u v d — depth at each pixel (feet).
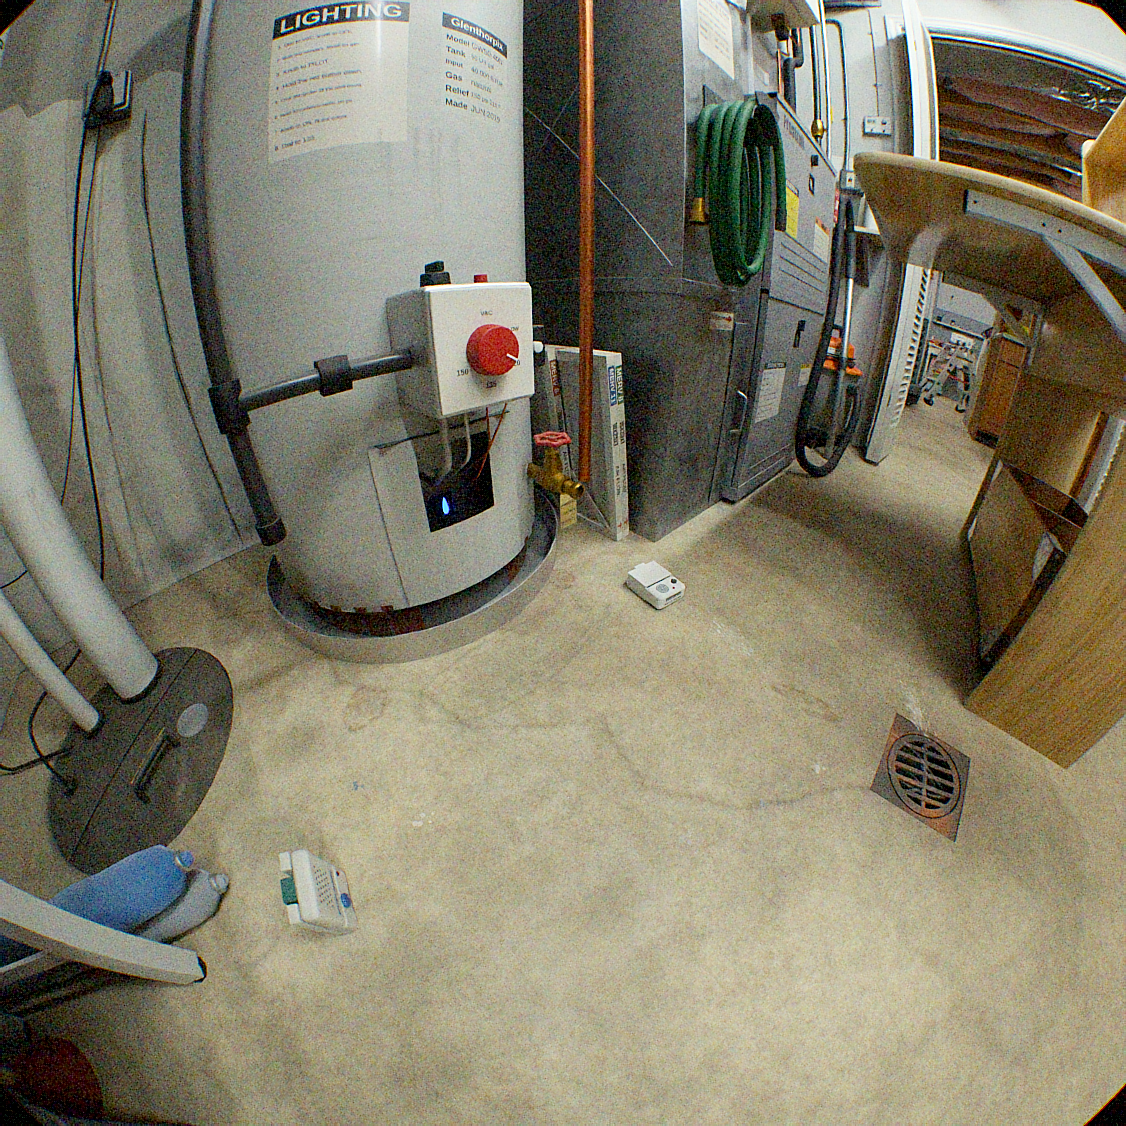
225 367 0.832
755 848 1.172
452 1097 0.484
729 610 2.250
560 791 1.421
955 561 2.621
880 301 3.830
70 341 1.163
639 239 1.856
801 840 1.164
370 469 1.493
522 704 1.763
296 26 0.398
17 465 0.742
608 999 0.786
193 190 0.502
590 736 1.626
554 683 1.861
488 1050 0.635
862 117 2.442
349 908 0.932
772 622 2.155
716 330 2.250
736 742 1.561
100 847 0.807
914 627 2.033
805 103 2.812
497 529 2.023
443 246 1.185
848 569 2.554
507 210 1.342
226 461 2.439
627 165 1.631
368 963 0.825
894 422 4.352
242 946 0.745
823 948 0.809
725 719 1.662
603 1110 0.467
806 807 1.272
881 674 1.772
